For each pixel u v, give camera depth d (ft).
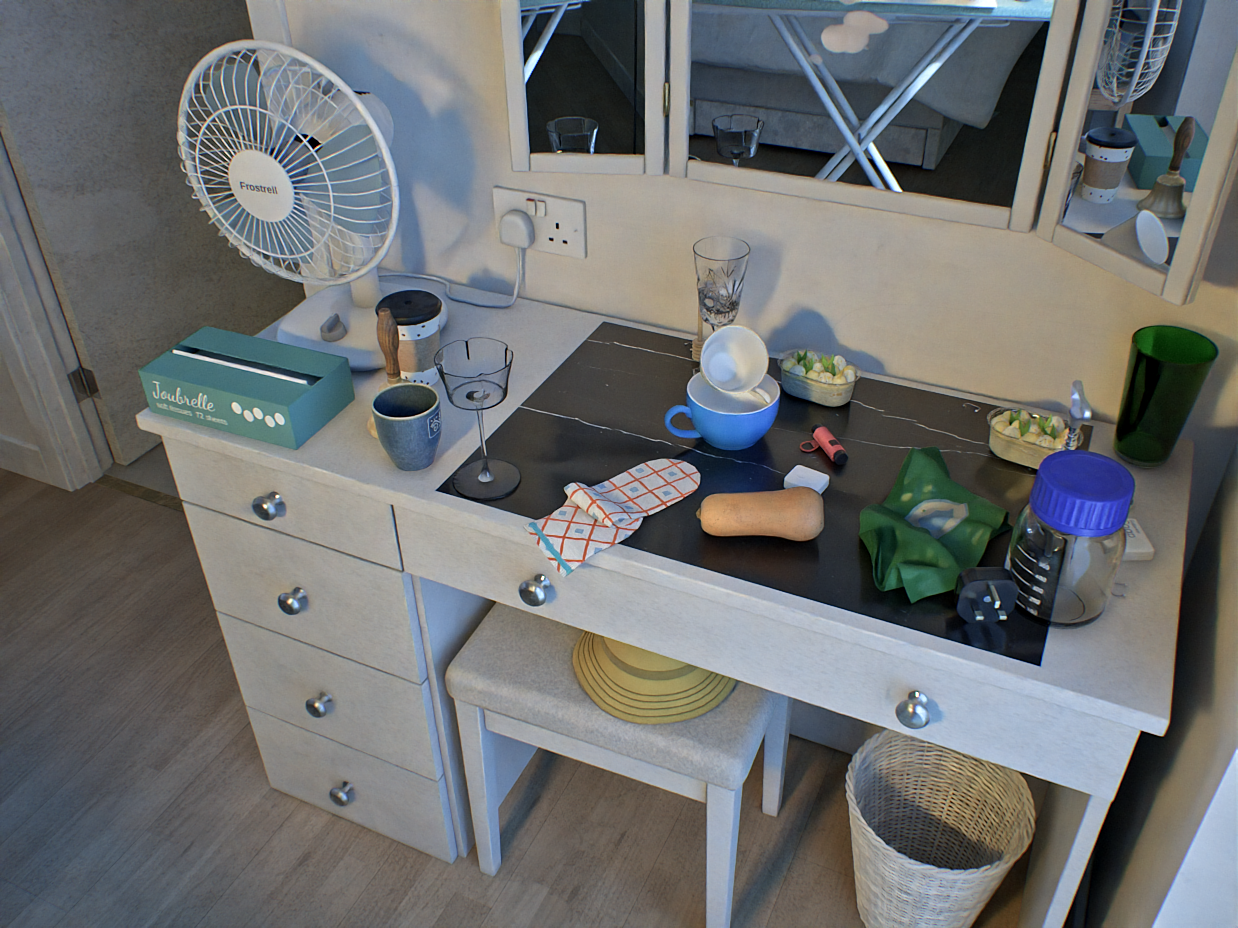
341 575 4.676
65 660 6.866
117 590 7.385
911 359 4.757
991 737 3.603
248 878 5.609
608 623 4.108
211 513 4.842
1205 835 3.198
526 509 4.050
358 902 5.492
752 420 4.187
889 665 3.623
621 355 4.948
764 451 4.330
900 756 5.302
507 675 4.719
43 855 5.733
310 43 5.202
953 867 5.478
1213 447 4.399
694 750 4.399
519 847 5.738
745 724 4.489
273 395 4.330
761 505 3.801
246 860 5.694
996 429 4.193
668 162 4.743
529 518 4.010
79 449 8.194
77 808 5.968
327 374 4.455
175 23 7.850
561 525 3.959
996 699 3.506
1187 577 4.683
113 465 8.553
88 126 7.441
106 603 7.283
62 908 5.485
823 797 5.968
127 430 8.412
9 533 7.889
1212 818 3.153
